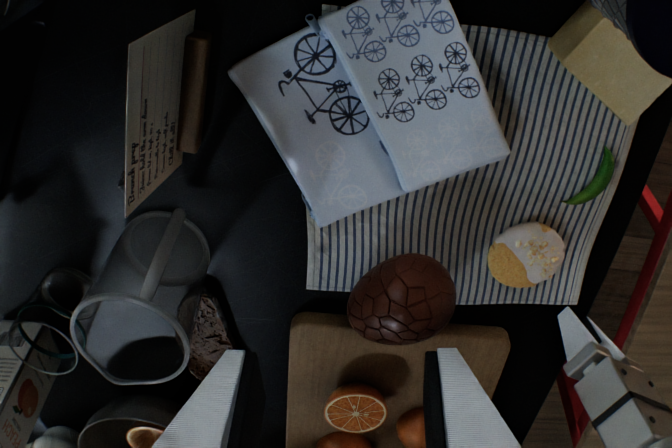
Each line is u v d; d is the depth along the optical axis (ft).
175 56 1.607
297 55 1.683
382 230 2.044
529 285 2.107
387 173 1.879
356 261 2.124
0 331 2.350
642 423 1.391
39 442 2.682
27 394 2.207
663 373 2.483
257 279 2.200
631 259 5.810
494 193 1.938
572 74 1.533
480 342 2.227
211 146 1.898
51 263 2.216
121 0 1.635
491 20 1.620
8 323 2.388
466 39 1.653
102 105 1.830
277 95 1.752
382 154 1.853
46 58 1.742
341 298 2.230
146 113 1.561
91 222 2.093
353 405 2.294
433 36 1.603
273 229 2.069
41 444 2.669
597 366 1.567
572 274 2.109
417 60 1.651
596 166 1.855
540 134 1.808
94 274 2.233
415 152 1.811
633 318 2.389
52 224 2.108
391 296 1.884
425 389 0.339
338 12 1.572
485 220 2.000
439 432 0.295
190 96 1.724
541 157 1.853
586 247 2.038
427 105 1.726
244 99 1.801
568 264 2.084
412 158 1.821
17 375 2.164
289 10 1.639
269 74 1.718
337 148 1.840
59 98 1.820
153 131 1.636
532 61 1.675
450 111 1.727
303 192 1.938
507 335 2.257
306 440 2.629
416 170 1.840
